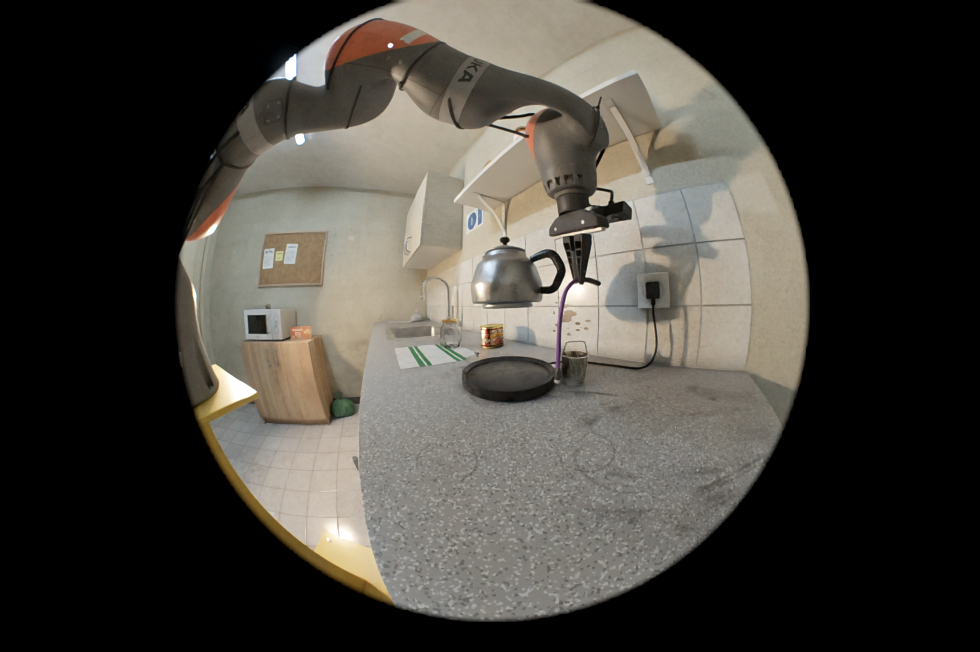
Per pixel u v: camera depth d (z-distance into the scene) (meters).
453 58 0.090
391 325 1.396
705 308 0.231
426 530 0.059
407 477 0.112
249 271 0.735
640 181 0.333
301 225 1.119
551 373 0.349
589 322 0.512
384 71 0.082
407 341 0.779
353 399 1.453
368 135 0.829
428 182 1.068
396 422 0.203
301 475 0.369
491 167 0.565
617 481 0.089
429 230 1.092
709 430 0.080
